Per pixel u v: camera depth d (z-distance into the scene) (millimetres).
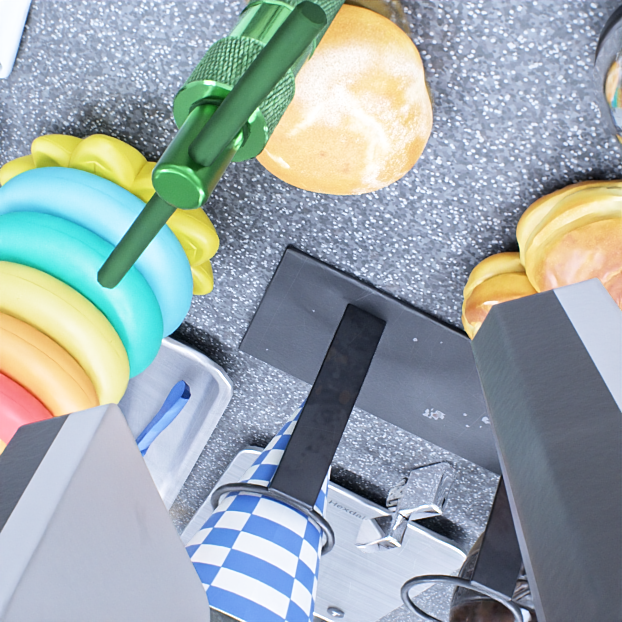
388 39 418
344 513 774
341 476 769
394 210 534
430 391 637
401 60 420
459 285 561
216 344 690
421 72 433
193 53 498
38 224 499
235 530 513
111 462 65
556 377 52
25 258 499
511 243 522
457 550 760
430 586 866
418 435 680
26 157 566
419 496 695
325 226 563
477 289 515
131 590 62
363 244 563
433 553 776
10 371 470
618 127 394
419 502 691
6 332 468
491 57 439
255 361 689
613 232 440
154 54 507
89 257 497
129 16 493
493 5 418
